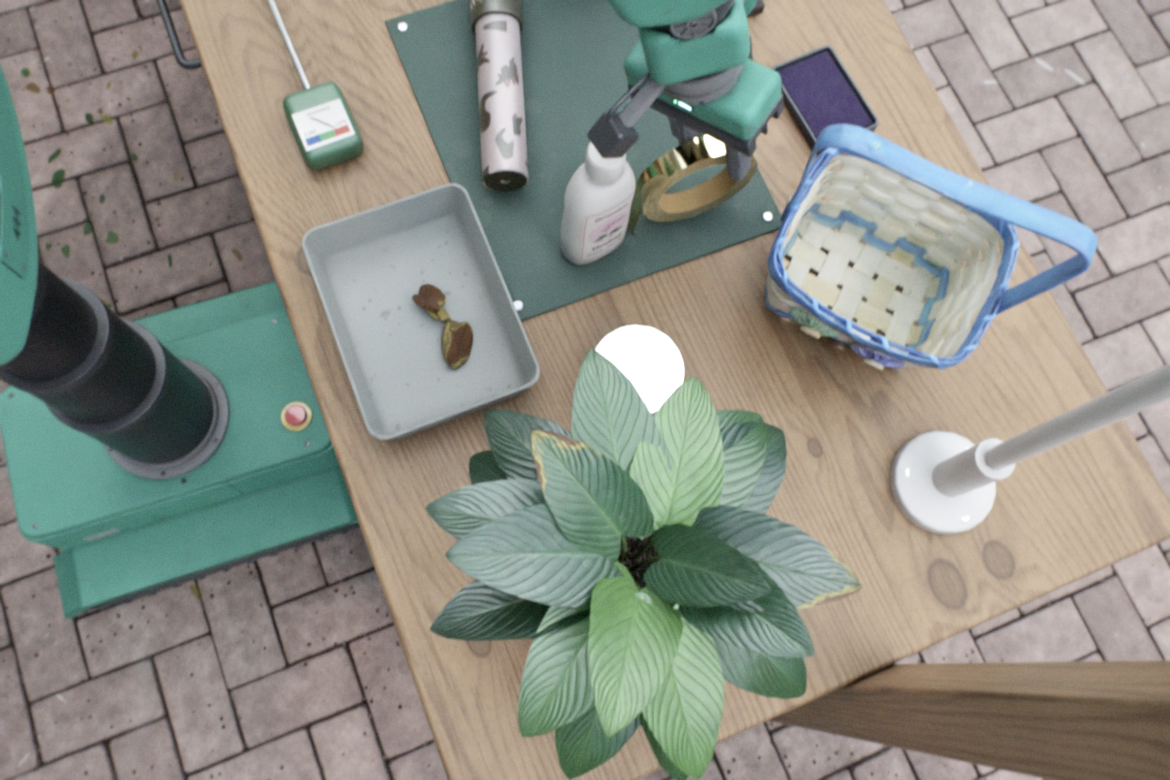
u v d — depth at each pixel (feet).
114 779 5.083
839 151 2.530
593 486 1.871
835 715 2.740
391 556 2.528
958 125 6.564
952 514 2.601
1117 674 1.528
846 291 2.822
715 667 1.899
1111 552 2.652
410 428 2.480
